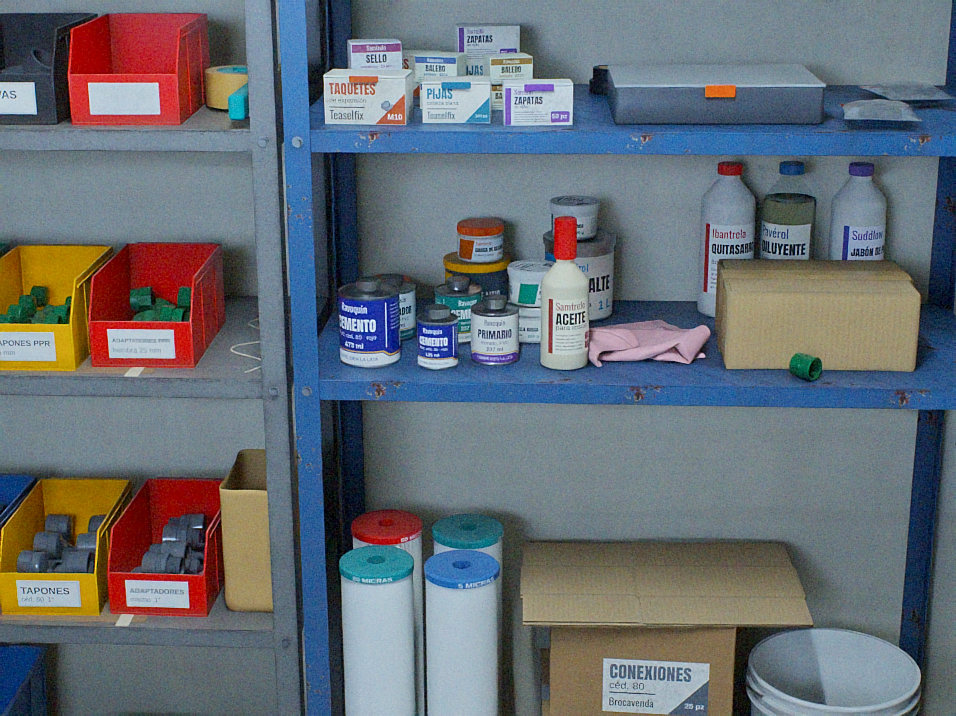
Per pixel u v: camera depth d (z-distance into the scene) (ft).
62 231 8.902
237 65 7.820
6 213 8.890
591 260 8.222
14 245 8.943
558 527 9.250
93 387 7.560
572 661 8.207
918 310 7.447
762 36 8.349
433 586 7.972
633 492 9.156
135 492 9.349
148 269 8.306
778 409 8.953
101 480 8.649
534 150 7.093
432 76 7.380
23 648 9.406
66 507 8.704
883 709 8.104
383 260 8.837
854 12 8.284
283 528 7.703
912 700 8.274
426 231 8.773
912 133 6.970
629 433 9.051
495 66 7.539
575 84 8.380
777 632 9.363
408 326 8.037
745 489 9.108
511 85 7.148
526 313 7.927
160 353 7.627
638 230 8.698
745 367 7.580
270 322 7.395
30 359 7.607
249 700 9.716
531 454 9.125
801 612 8.130
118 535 8.133
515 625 9.454
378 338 7.593
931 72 8.351
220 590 8.287
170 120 7.256
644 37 8.388
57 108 7.285
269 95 7.079
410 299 8.008
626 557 8.758
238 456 8.343
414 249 8.807
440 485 9.217
